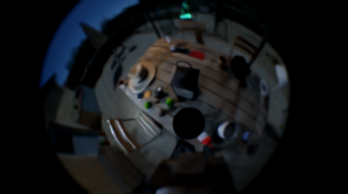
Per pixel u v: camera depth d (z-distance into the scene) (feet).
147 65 2.379
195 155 0.197
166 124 1.618
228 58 1.564
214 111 1.360
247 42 1.114
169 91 1.858
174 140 3.505
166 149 3.438
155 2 12.786
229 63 1.516
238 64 1.118
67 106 3.116
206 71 1.699
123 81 2.231
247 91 1.120
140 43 8.079
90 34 2.911
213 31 5.098
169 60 2.194
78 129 3.222
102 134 4.849
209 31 5.278
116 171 2.065
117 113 5.432
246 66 0.963
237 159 0.658
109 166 2.139
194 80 1.033
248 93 1.093
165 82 2.021
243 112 1.049
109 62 10.026
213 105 1.407
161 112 1.657
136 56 7.109
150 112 1.840
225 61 1.433
